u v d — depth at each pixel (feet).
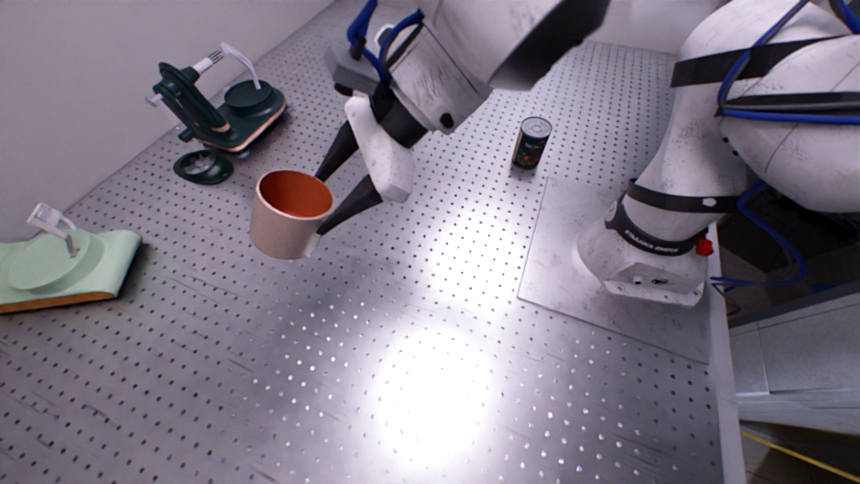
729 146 1.173
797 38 0.850
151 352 1.624
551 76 2.959
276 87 2.887
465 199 2.187
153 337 1.665
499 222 2.055
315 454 1.386
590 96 2.787
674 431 1.425
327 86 2.891
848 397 2.293
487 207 2.123
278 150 2.434
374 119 0.962
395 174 0.893
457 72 0.781
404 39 0.848
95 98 2.084
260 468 1.360
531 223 2.049
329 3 3.804
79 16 1.902
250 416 1.466
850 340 2.288
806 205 0.864
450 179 2.262
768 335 2.910
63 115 1.969
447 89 0.804
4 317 1.729
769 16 0.912
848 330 2.320
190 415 1.470
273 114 2.484
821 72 0.782
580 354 1.607
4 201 1.851
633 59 3.110
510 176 2.280
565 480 1.332
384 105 0.872
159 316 1.727
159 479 1.342
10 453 1.396
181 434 1.429
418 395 1.509
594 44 3.270
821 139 0.774
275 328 1.687
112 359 1.607
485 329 1.678
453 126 0.915
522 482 1.329
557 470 1.351
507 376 1.552
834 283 4.686
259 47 3.101
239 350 1.627
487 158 2.375
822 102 0.770
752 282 1.534
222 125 2.209
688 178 1.201
